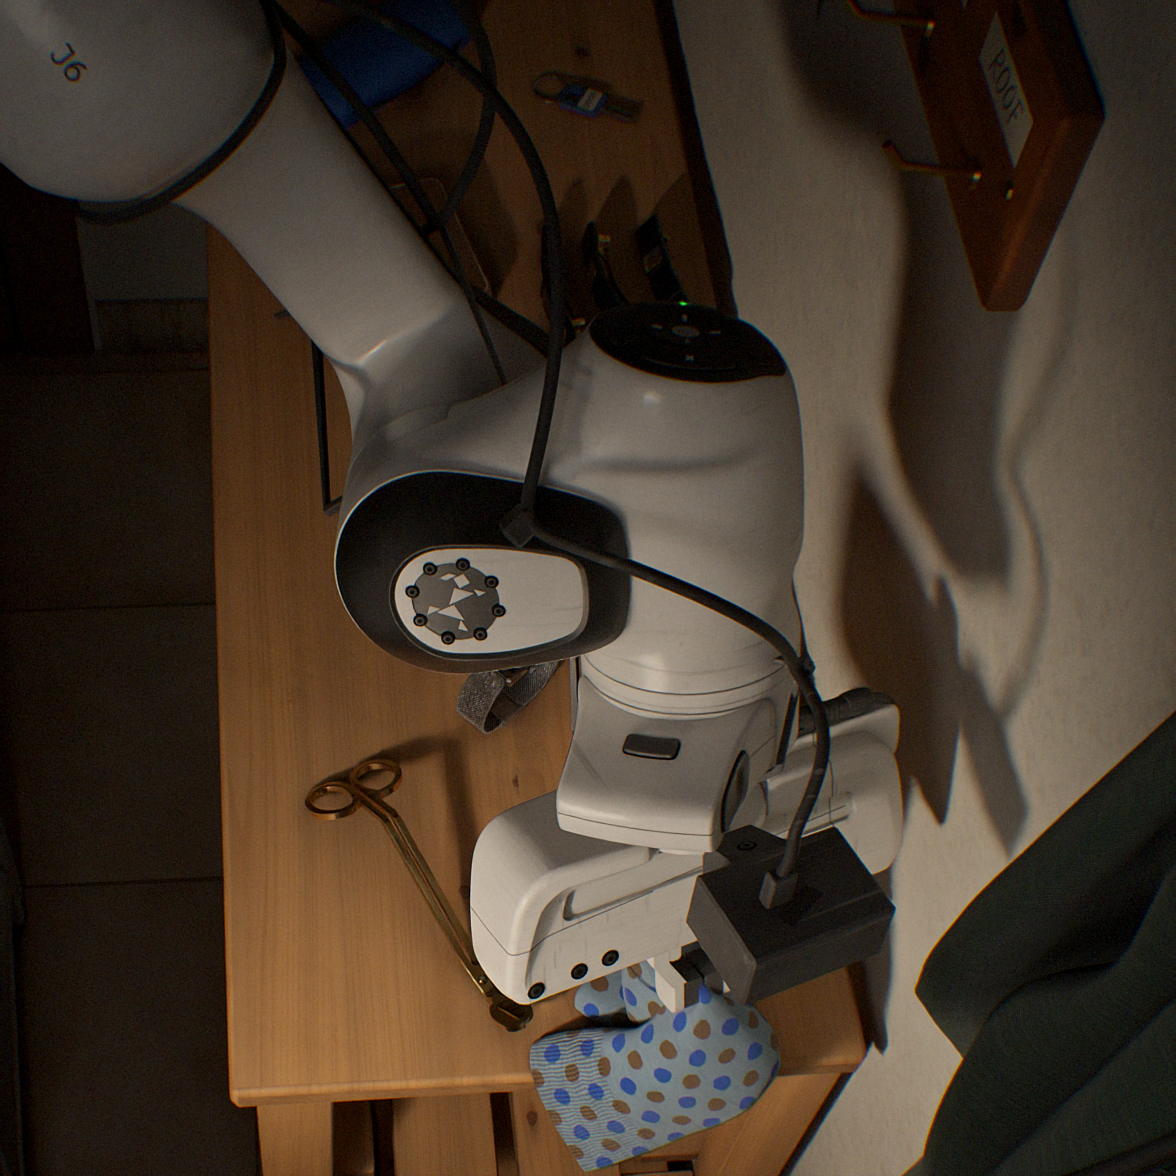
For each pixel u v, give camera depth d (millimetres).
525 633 718
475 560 702
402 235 766
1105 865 481
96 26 601
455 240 1221
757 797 822
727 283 1263
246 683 1071
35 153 632
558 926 807
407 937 999
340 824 1030
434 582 710
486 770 1051
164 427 2186
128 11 602
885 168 938
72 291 2137
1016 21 726
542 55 1337
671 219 1264
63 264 2102
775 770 773
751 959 742
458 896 1012
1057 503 752
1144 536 679
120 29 603
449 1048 969
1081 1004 509
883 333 952
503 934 802
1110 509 705
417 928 1002
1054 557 757
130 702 2003
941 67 806
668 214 1267
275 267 767
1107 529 708
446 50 673
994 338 809
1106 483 707
